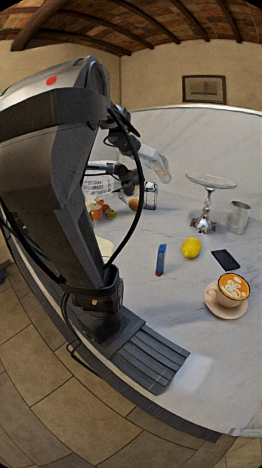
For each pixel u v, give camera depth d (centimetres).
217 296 39.5
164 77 155.4
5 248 169.0
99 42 103.1
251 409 13.3
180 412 18.0
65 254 13.9
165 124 102.7
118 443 38.1
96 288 19.9
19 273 167.7
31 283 49.0
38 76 5.8
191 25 53.4
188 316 39.4
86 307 26.9
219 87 123.5
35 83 5.6
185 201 112.4
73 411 57.2
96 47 120.9
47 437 31.4
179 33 78.1
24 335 103.4
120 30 76.9
